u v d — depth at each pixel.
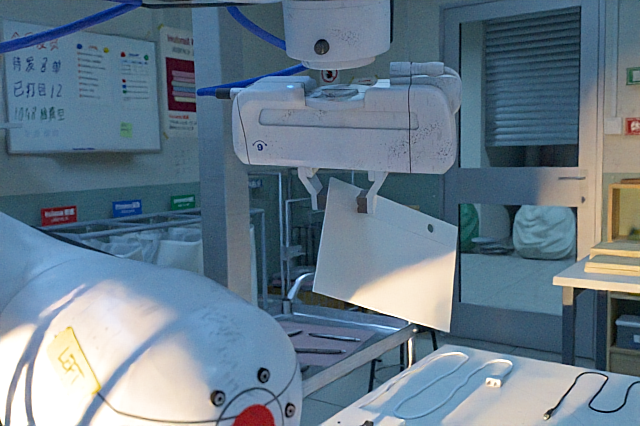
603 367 2.732
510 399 1.177
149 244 3.065
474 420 1.091
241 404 0.240
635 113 3.431
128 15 3.315
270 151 0.587
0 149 2.794
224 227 0.895
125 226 3.024
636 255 2.436
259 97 0.559
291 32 0.520
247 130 0.585
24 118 2.865
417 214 0.646
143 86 3.392
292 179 4.502
